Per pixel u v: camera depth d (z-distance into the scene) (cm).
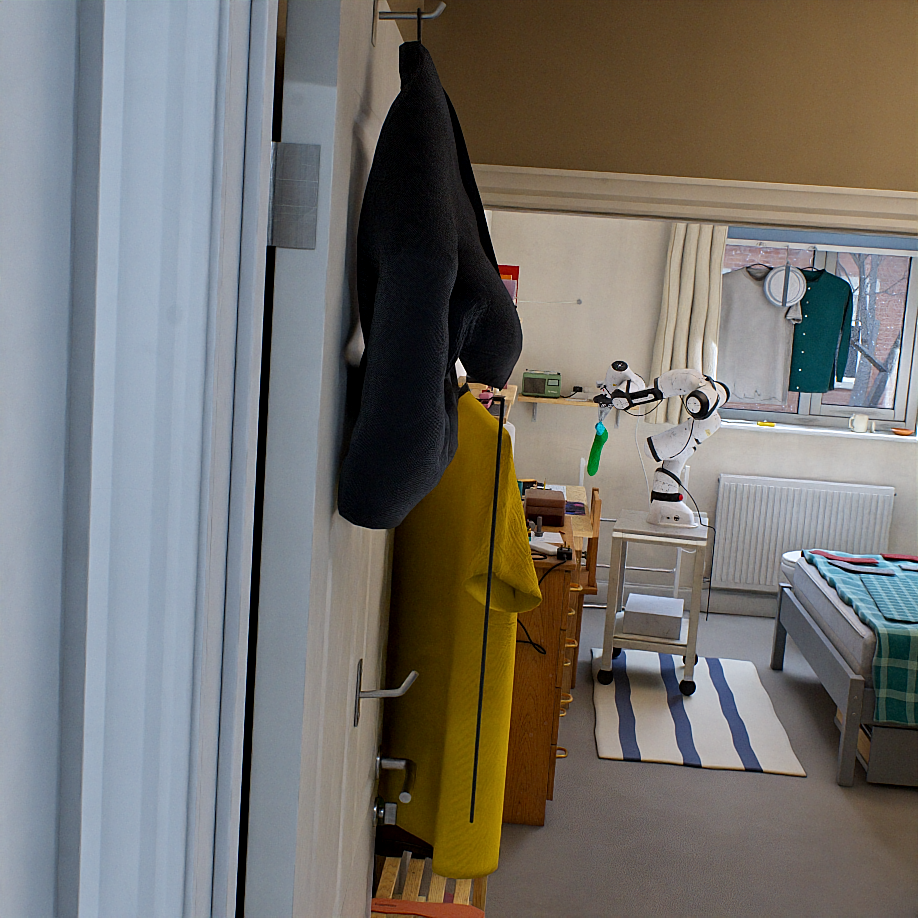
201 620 87.2
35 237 79.4
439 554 196.0
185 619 86.3
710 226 656.1
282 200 96.8
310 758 109.2
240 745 96.3
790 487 680.8
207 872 94.0
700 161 278.5
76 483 88.3
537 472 696.0
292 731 102.7
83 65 84.4
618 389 559.9
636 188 278.8
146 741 87.2
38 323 80.9
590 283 680.4
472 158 281.7
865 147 275.8
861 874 394.3
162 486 84.9
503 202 281.6
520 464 696.0
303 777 105.4
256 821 103.8
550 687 406.4
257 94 87.7
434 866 192.1
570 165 280.5
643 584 699.7
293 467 99.7
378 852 286.2
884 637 456.9
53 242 82.3
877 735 460.9
